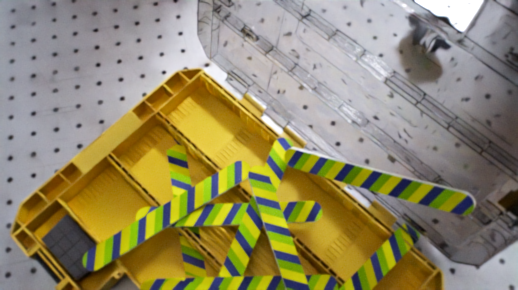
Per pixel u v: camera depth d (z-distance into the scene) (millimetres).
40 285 497
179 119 563
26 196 535
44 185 511
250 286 460
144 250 503
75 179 533
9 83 592
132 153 547
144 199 525
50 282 498
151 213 483
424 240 506
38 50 609
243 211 489
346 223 512
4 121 572
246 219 483
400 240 482
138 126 535
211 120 561
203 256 495
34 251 484
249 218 483
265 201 484
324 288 463
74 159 521
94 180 535
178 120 561
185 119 562
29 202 510
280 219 478
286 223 513
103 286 472
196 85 572
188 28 617
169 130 542
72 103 579
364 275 464
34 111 576
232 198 524
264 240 506
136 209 521
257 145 548
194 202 486
